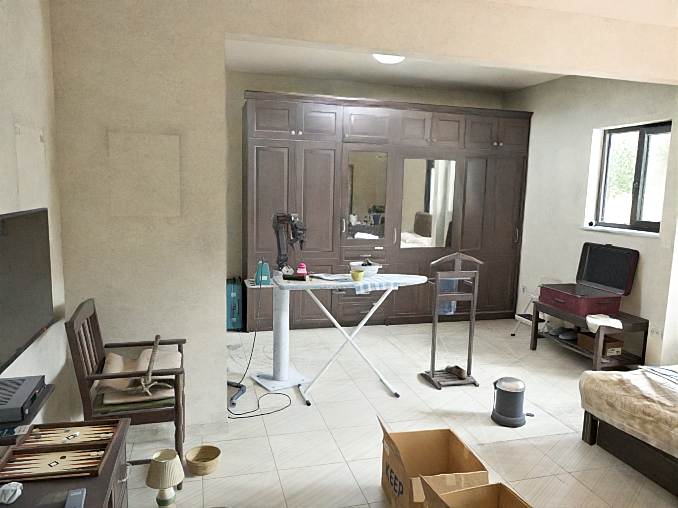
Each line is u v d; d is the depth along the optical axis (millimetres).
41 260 1740
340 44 3093
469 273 4091
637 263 4546
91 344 2945
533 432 3352
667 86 4235
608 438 3119
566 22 3487
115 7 2736
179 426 2572
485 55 3358
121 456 2094
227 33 2927
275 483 2704
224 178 3016
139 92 2826
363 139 5432
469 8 3282
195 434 3178
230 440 3144
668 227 4076
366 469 2861
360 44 3123
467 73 5404
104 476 1784
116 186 2862
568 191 5380
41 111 2491
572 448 3156
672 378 2960
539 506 2567
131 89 2813
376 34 3141
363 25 3112
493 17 3336
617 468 2940
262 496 2589
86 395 2446
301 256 5429
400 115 5506
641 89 4482
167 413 2552
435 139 5625
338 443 3142
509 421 3410
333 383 4093
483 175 5932
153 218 2940
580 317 4430
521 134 5946
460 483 2296
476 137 5791
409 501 2278
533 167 5934
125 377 2467
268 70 5509
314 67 5312
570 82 5331
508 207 6081
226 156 5690
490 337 5484
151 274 2981
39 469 1805
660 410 2668
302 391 3857
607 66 3625
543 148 5759
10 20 2090
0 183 1960
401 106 5475
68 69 2717
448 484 2285
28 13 2317
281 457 2964
